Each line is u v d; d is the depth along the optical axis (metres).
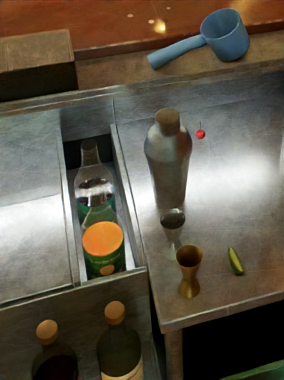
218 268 1.194
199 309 1.132
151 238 1.237
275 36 1.341
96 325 1.236
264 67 1.261
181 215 1.177
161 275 1.178
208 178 1.355
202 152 1.411
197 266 1.095
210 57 1.277
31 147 1.394
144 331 1.298
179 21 1.324
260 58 1.282
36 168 1.350
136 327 1.281
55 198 1.284
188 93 1.483
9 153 1.379
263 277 1.184
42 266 1.169
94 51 1.250
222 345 1.913
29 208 1.264
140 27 1.301
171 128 1.164
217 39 1.210
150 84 1.197
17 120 1.381
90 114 1.432
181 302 1.140
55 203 1.275
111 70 1.232
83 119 1.434
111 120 1.461
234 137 1.451
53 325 1.106
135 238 1.236
